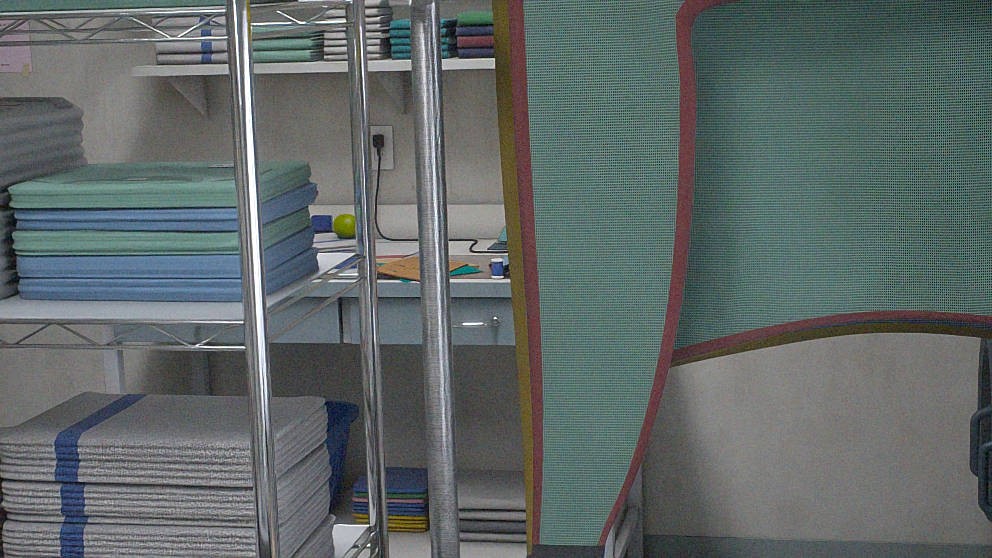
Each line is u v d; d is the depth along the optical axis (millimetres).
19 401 4993
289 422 1999
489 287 3982
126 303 1890
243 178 1742
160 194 1874
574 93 1699
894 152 1712
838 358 4529
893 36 1692
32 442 1975
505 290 3976
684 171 1691
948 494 4536
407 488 4389
